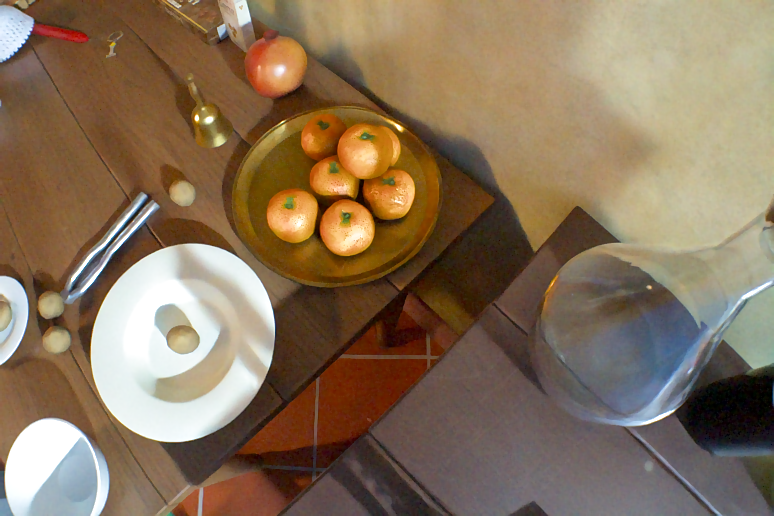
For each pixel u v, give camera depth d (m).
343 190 0.465
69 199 0.511
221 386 0.394
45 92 0.599
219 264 0.442
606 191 0.395
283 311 0.455
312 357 0.435
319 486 0.305
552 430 0.323
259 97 0.579
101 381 0.386
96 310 0.450
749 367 0.339
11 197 0.514
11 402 0.400
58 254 0.478
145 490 0.374
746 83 0.226
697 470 0.303
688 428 0.319
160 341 0.432
